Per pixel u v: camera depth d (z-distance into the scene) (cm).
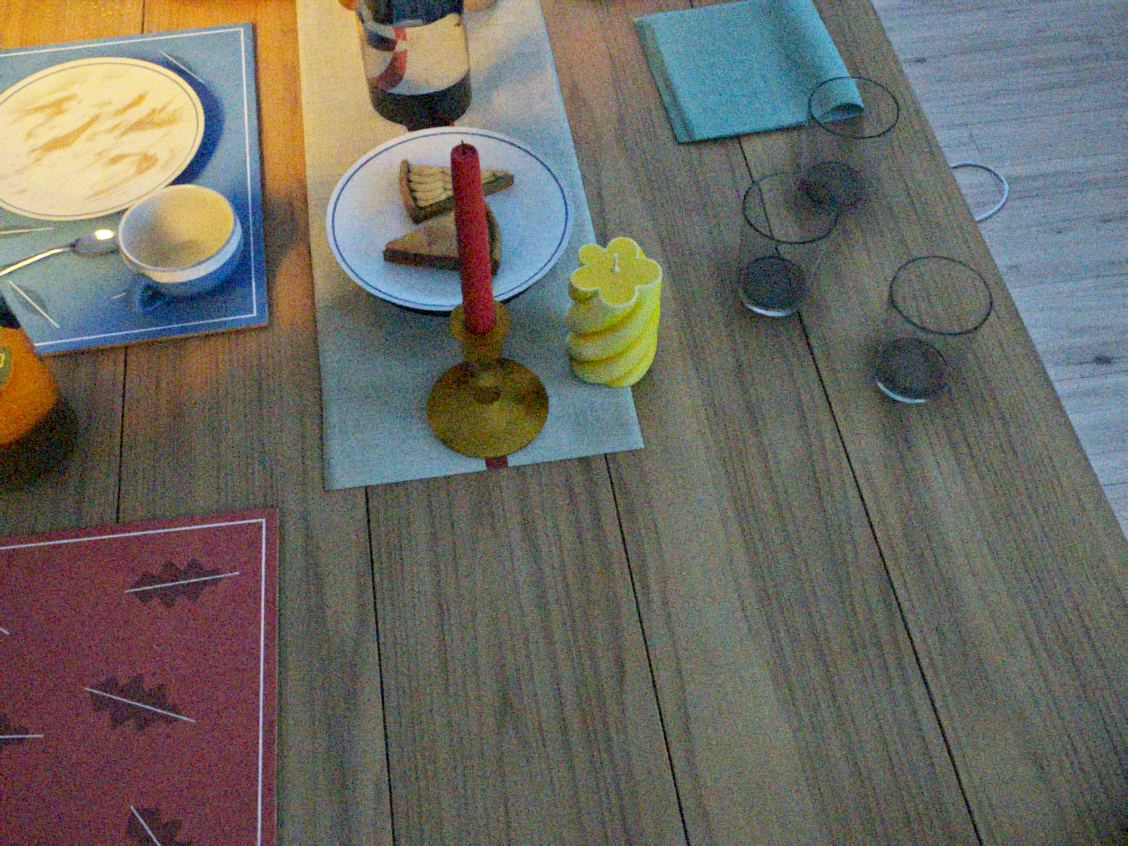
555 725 77.8
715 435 90.3
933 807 75.0
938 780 75.9
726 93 110.7
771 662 80.3
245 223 101.3
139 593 82.3
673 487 87.8
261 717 77.4
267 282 98.4
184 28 116.1
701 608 82.4
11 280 97.7
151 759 75.9
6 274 98.1
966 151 214.0
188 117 106.4
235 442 89.8
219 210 97.2
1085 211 206.0
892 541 85.3
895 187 104.7
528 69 112.9
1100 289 196.3
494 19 116.9
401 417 90.9
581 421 90.8
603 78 112.4
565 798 75.1
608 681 79.4
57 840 73.1
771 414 91.4
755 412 91.5
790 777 76.0
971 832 74.1
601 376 90.8
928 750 77.0
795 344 95.1
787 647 80.9
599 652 80.6
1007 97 221.9
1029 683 79.5
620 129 108.6
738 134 108.2
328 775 75.9
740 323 96.3
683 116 109.0
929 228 102.0
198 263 91.4
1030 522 86.3
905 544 85.2
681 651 80.7
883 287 98.4
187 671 79.1
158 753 76.1
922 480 88.2
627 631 81.4
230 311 96.0
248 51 113.5
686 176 105.4
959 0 237.5
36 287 97.3
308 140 107.5
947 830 74.2
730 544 85.2
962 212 103.1
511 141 102.2
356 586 83.2
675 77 111.9
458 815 74.5
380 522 86.0
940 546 85.1
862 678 79.7
